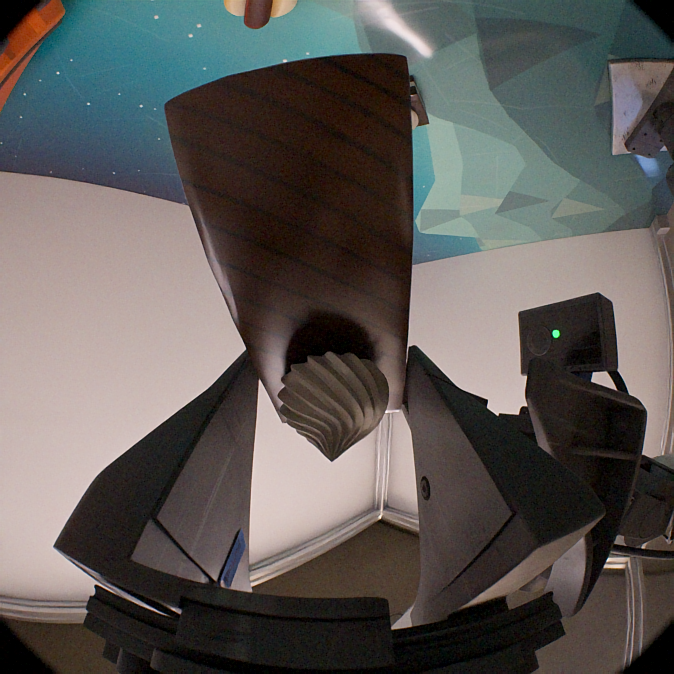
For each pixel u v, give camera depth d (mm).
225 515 62
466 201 493
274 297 73
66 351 332
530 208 472
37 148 201
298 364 85
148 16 101
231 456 71
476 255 758
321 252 65
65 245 327
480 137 309
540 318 153
